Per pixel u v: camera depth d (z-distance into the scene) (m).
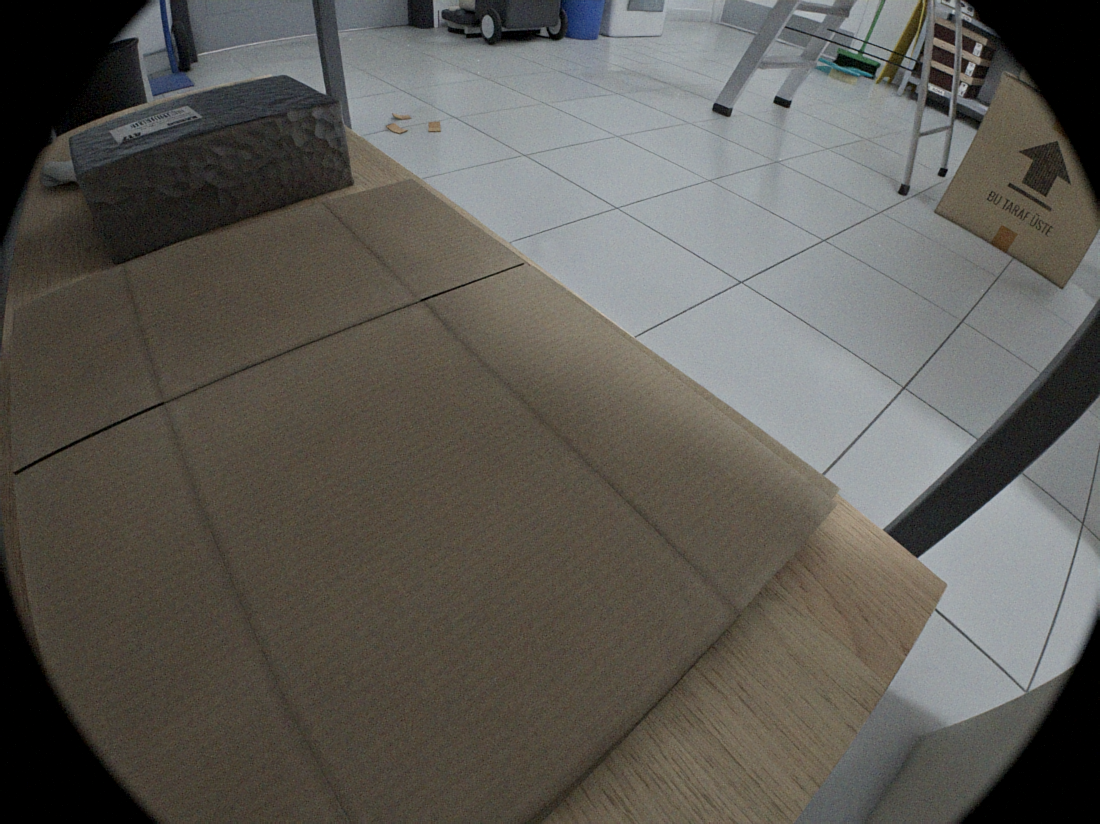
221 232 0.505
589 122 1.442
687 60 2.255
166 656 0.233
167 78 1.589
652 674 0.255
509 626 0.265
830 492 0.357
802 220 1.126
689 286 0.883
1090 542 0.576
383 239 0.515
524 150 1.243
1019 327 0.929
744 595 0.289
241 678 0.232
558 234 0.965
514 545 0.298
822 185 1.300
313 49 1.904
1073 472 0.664
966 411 0.731
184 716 0.215
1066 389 0.313
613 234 0.985
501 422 0.361
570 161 1.219
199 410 0.343
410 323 0.427
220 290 0.437
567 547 0.300
